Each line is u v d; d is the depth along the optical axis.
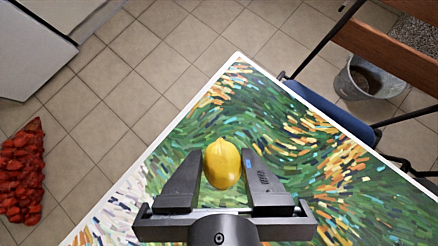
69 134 1.098
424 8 0.302
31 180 0.960
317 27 1.172
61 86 1.181
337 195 0.270
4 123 1.141
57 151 1.076
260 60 1.140
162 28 1.243
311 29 1.172
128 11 1.296
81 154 1.063
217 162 0.186
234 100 0.316
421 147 0.961
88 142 1.078
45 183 1.035
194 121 0.311
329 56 1.118
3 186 0.886
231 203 0.276
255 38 1.180
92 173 1.032
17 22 0.857
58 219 0.983
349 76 0.873
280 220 0.120
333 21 1.176
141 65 1.183
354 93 0.919
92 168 1.039
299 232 0.122
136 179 0.293
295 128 0.298
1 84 0.969
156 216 0.129
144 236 0.128
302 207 0.129
